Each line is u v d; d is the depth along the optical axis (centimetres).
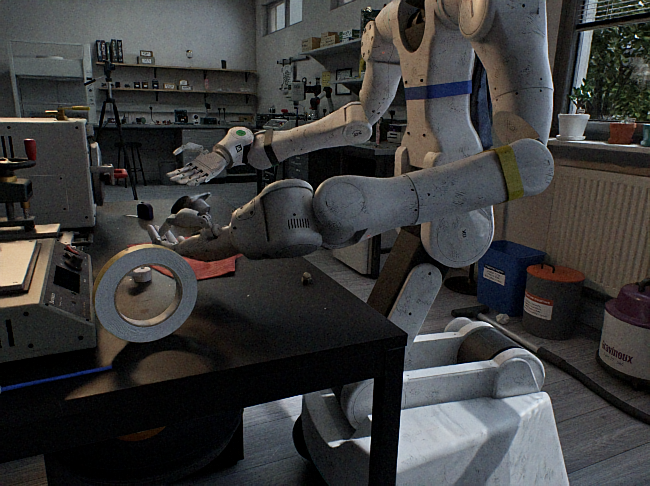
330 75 498.0
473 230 104.6
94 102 584.9
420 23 99.9
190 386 54.0
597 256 232.3
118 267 56.9
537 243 278.0
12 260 65.0
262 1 666.5
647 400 183.6
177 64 675.0
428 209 71.9
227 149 142.4
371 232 71.6
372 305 115.9
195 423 84.4
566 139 234.8
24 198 84.0
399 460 94.5
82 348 57.0
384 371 65.1
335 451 104.1
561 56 250.4
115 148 662.6
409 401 111.7
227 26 689.1
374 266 304.7
